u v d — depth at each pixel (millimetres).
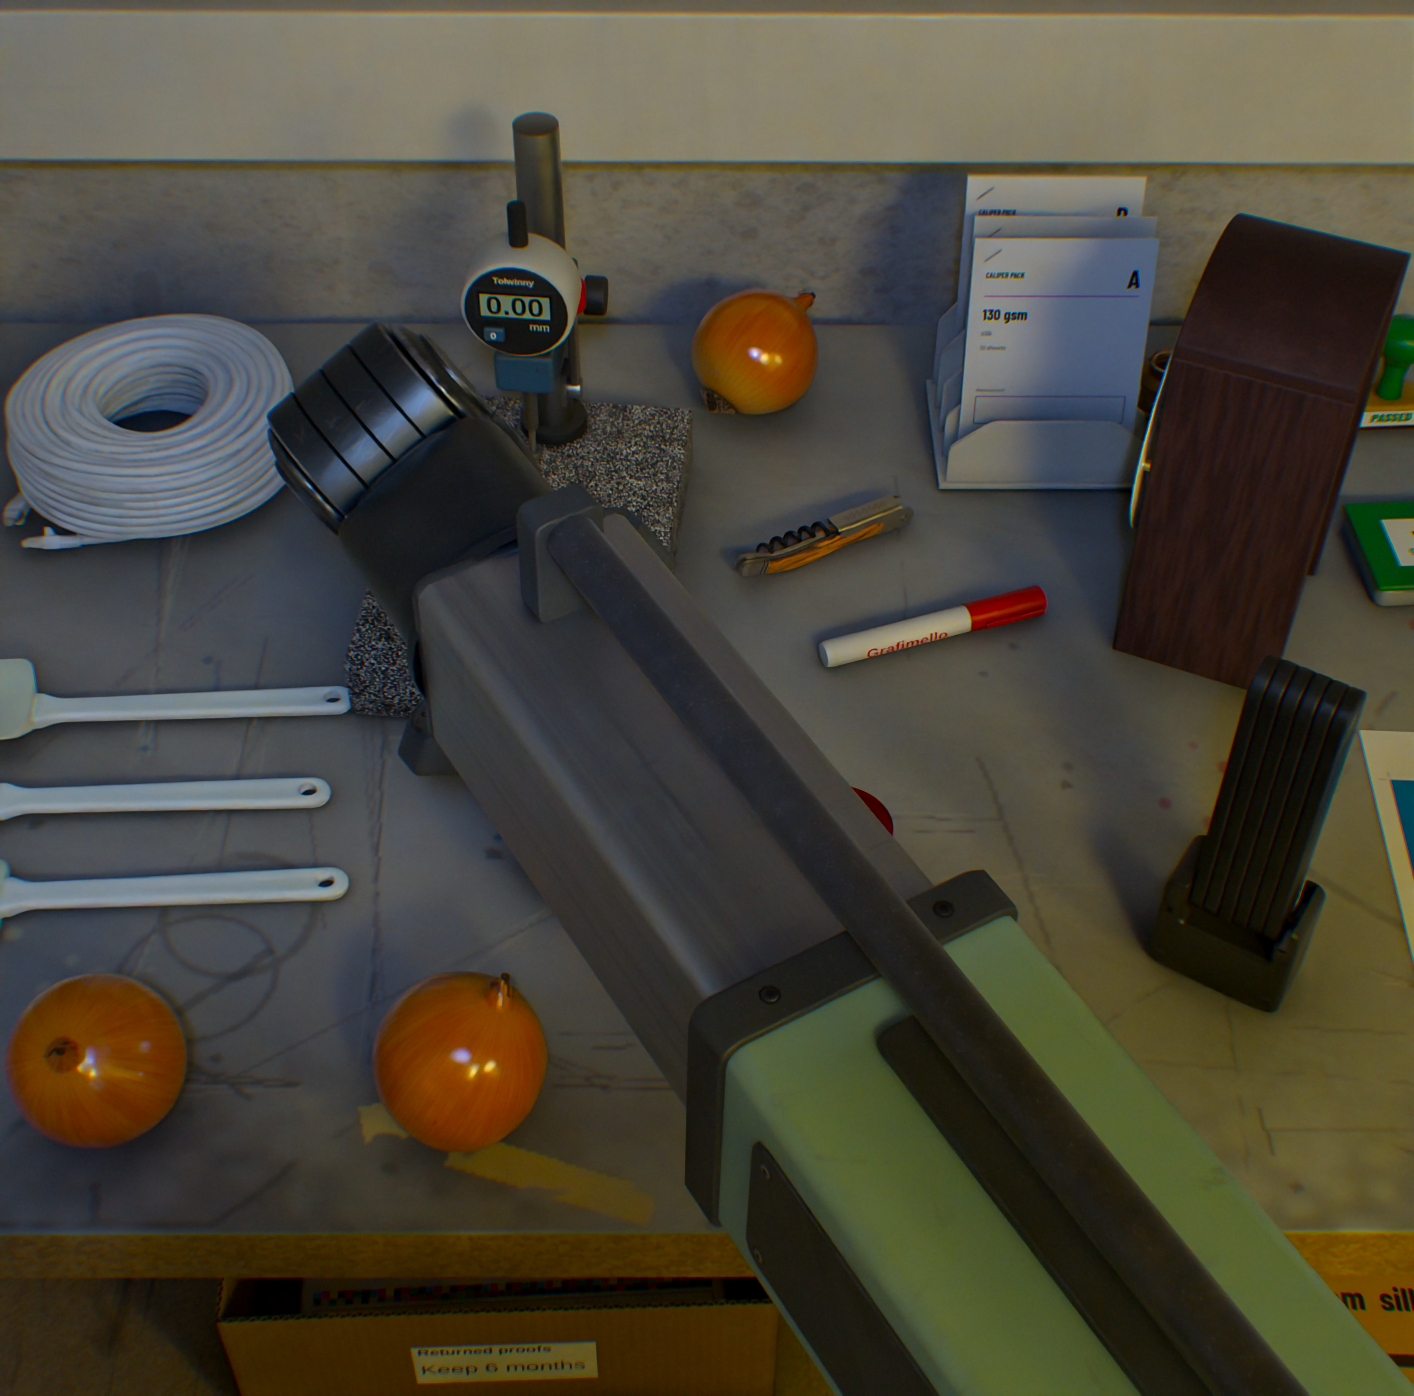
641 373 1325
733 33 1214
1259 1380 401
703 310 1416
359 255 1382
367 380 666
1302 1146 930
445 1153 925
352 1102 943
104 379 1235
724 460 1265
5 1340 1563
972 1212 457
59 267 1388
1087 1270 445
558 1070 956
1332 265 1015
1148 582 1108
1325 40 1219
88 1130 884
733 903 522
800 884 527
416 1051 879
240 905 1022
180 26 1209
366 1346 1448
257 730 1104
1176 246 1381
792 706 1119
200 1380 1542
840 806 545
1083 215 1225
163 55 1222
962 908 511
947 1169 464
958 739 1103
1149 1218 425
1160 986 991
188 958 999
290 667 1138
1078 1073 482
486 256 1053
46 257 1382
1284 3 1219
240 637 1154
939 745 1100
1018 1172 460
